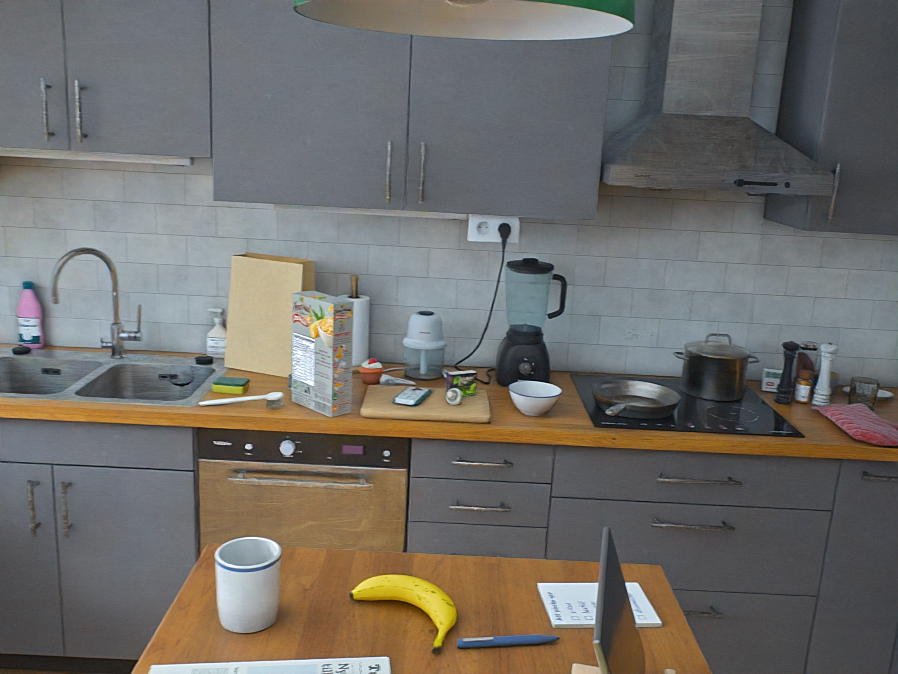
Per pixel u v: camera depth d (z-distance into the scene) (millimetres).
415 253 2824
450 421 2354
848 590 2477
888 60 2342
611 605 902
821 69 2409
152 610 2507
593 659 1070
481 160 2413
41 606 2506
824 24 2404
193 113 2387
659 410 2429
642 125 2517
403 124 2391
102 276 2850
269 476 2409
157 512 2432
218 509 2435
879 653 2527
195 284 2854
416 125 2391
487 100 2374
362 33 2333
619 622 925
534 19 792
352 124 2392
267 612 1090
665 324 2877
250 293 2696
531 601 1195
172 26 2332
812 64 2471
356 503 2427
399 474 2405
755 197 2773
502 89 2366
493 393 2634
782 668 2541
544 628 1131
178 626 1094
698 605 2492
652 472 2393
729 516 2423
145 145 2409
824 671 2543
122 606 2505
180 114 2388
